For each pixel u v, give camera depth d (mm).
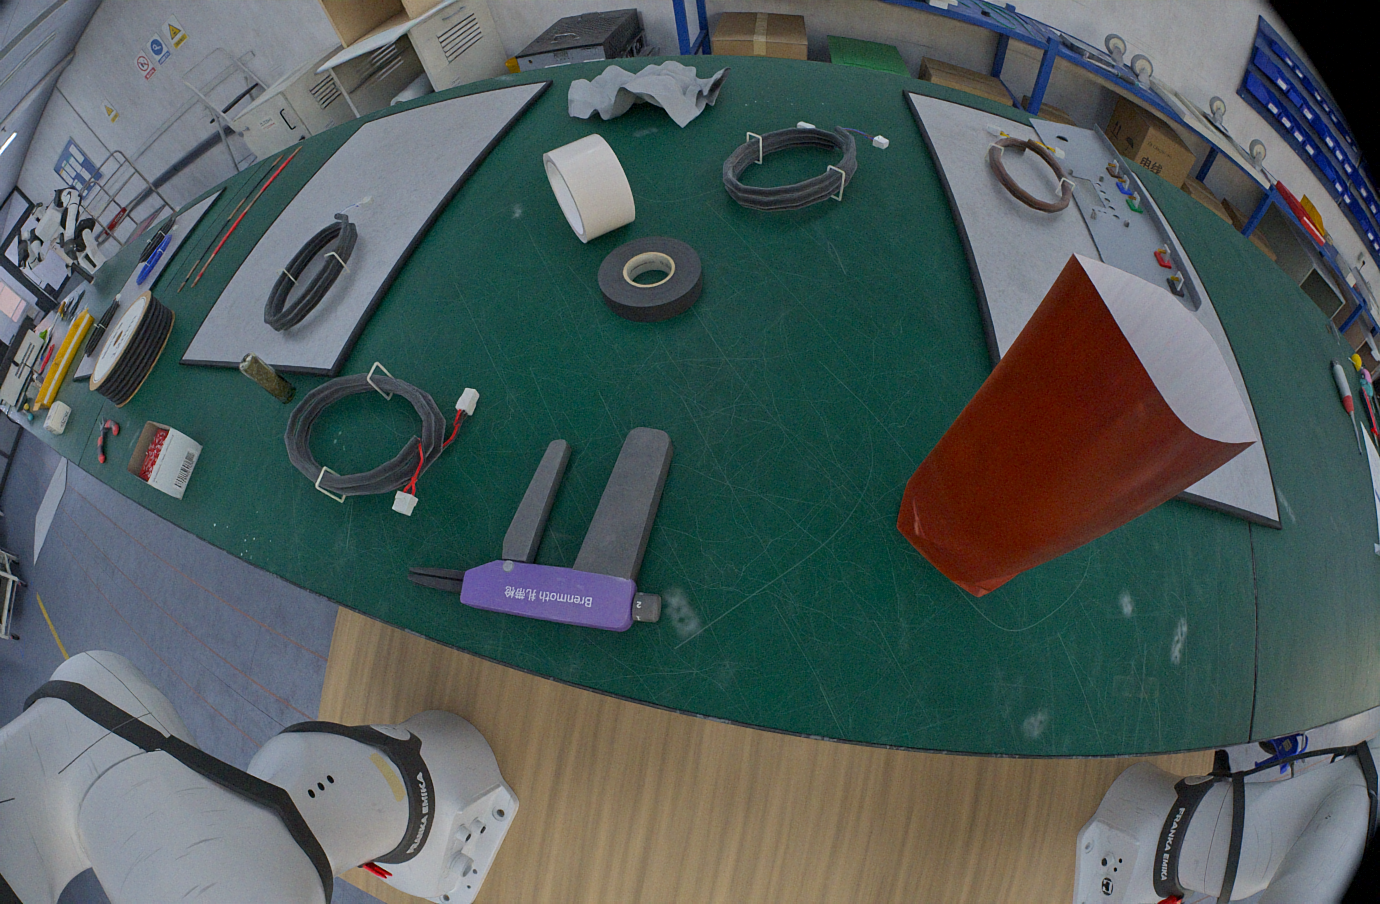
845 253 377
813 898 351
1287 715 131
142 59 1288
